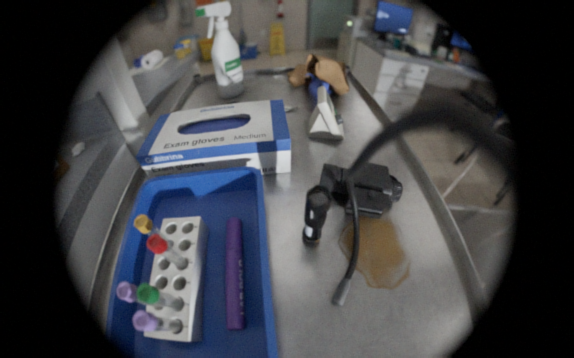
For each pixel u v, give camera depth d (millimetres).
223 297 206
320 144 369
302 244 249
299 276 224
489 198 1311
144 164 273
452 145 1744
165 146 271
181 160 278
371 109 456
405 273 219
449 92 2027
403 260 229
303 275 224
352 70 1947
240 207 281
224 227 262
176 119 317
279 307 202
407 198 289
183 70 642
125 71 321
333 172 269
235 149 275
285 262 234
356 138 381
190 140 276
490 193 1345
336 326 187
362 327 185
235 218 246
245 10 2961
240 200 289
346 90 478
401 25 1381
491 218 928
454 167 1539
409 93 1491
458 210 979
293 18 3156
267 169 314
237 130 287
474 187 1390
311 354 170
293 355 170
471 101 1579
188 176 263
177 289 185
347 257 236
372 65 1453
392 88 1462
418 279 212
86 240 272
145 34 2939
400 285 210
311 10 3095
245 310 197
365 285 214
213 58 409
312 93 495
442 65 1231
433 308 188
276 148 282
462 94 1677
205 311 195
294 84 531
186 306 167
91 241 285
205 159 283
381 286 211
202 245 227
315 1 2905
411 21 1448
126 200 283
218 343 174
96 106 304
